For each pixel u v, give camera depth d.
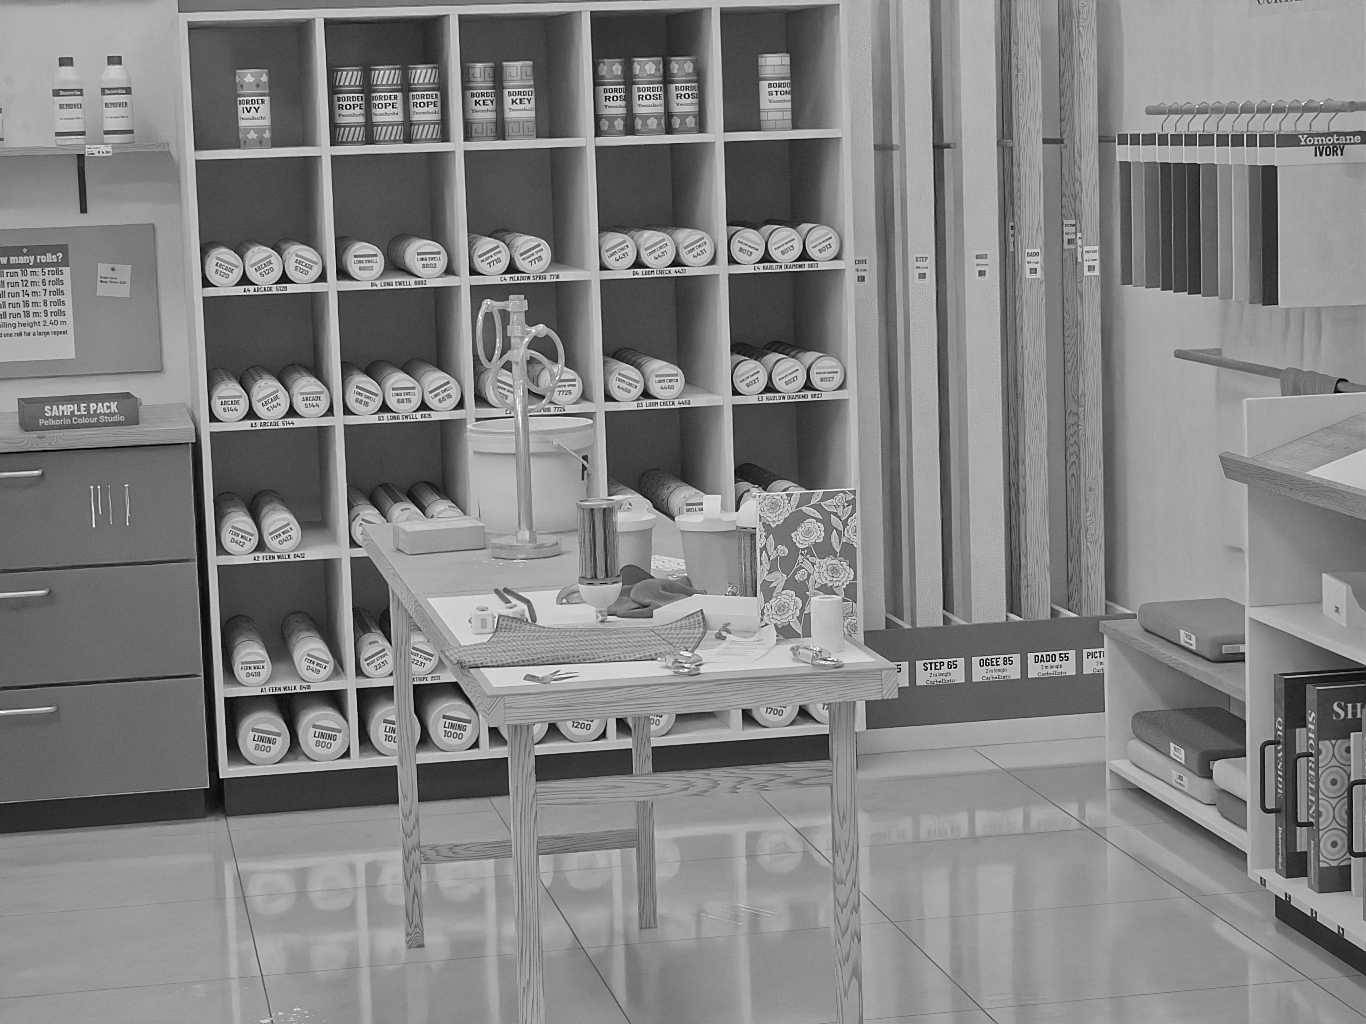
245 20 6.785
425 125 6.888
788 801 6.948
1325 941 5.609
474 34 7.374
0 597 6.723
